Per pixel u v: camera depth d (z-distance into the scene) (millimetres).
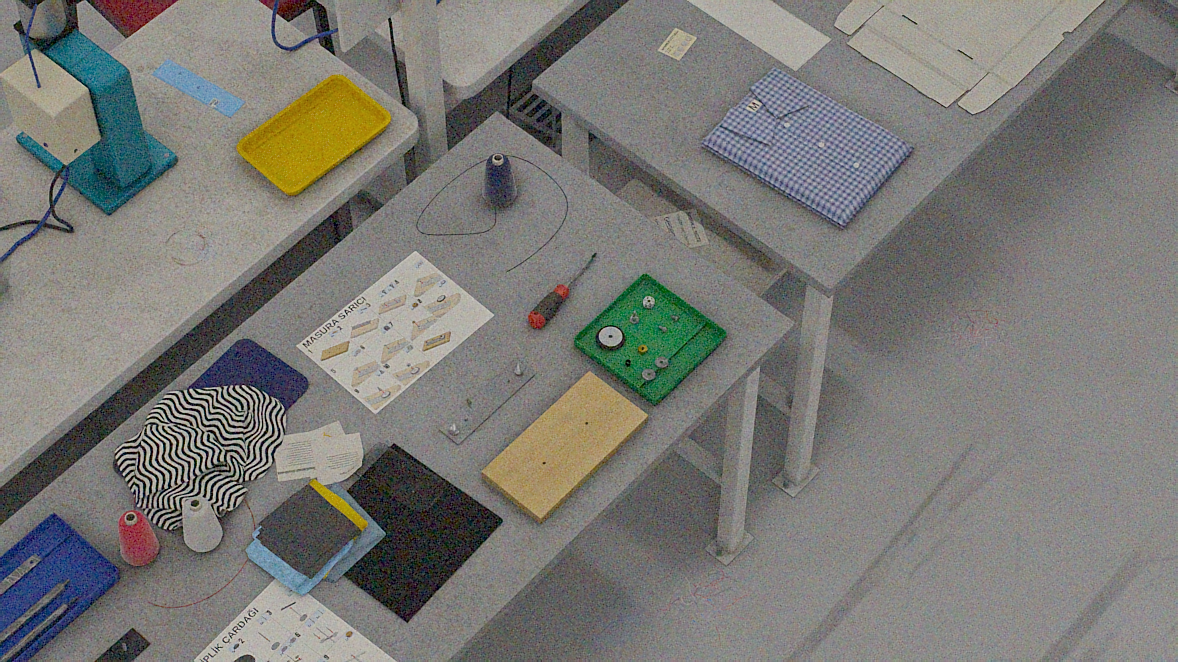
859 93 4563
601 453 4061
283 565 3940
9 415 4161
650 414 4132
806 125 4474
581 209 4400
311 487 4023
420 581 3935
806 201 4386
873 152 4435
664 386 4163
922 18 4673
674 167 4458
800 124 4475
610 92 4568
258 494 4040
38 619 3898
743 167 4445
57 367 4221
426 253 4341
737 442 4520
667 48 4632
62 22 4261
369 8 4315
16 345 4249
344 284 4301
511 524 4003
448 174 4450
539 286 4296
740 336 4229
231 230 4400
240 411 4107
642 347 4203
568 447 4068
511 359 4202
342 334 4235
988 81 4576
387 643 3873
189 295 4312
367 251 4344
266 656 3859
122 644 3847
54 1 4209
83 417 4199
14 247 4369
